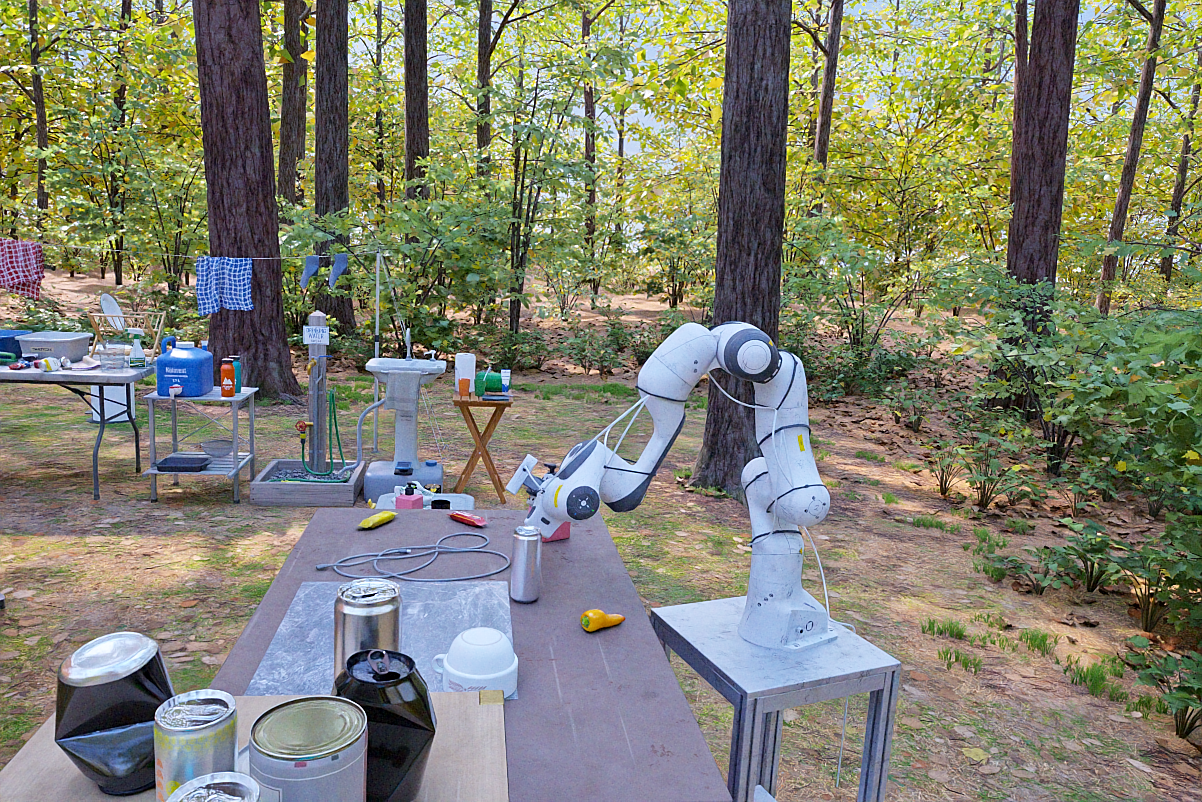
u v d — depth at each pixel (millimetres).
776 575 1805
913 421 8740
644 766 1167
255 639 1467
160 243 14619
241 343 7792
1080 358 6458
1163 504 5589
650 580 4114
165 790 573
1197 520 3372
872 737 1822
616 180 38512
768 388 1739
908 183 35247
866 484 6185
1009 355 6692
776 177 5362
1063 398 3765
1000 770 2695
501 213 10426
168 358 4735
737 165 5373
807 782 2573
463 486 5158
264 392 7942
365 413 5094
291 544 4311
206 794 504
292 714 597
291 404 7893
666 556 4454
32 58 24647
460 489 5159
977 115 30369
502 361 10703
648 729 1259
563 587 1773
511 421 7705
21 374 4601
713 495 5610
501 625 1575
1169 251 5665
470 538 2038
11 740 2553
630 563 4324
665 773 1154
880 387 9587
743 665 1731
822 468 6596
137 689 652
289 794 549
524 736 1222
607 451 1757
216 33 7316
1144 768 2752
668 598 3904
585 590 1764
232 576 3865
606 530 2155
